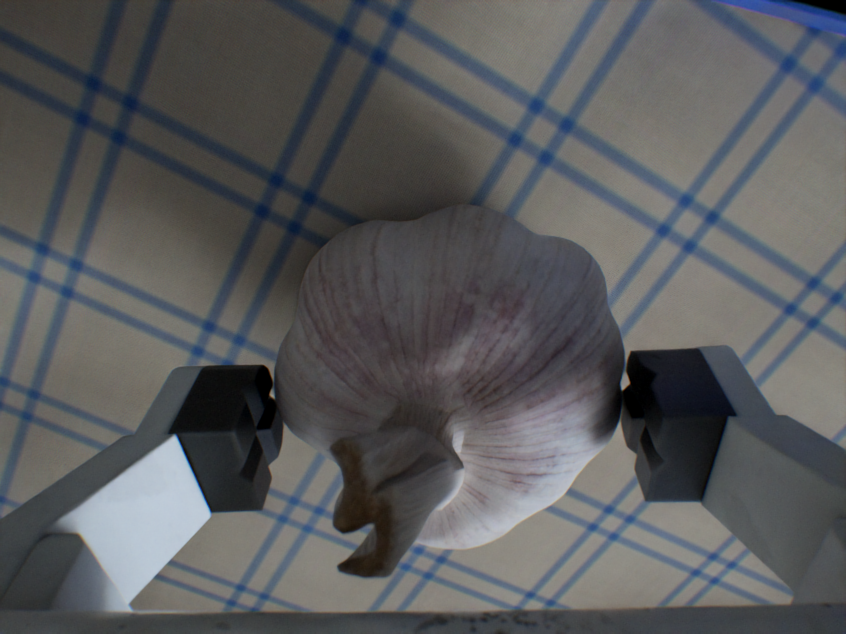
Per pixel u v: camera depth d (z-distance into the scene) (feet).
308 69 0.317
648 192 0.349
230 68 0.316
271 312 0.379
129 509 0.255
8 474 0.433
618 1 0.305
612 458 0.435
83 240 0.356
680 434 0.260
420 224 0.283
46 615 0.173
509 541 0.470
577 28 0.310
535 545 0.472
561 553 0.477
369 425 0.277
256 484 0.294
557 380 0.260
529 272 0.264
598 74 0.320
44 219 0.350
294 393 0.290
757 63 0.319
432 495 0.187
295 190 0.346
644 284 0.375
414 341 0.258
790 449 0.232
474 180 0.345
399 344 0.260
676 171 0.344
